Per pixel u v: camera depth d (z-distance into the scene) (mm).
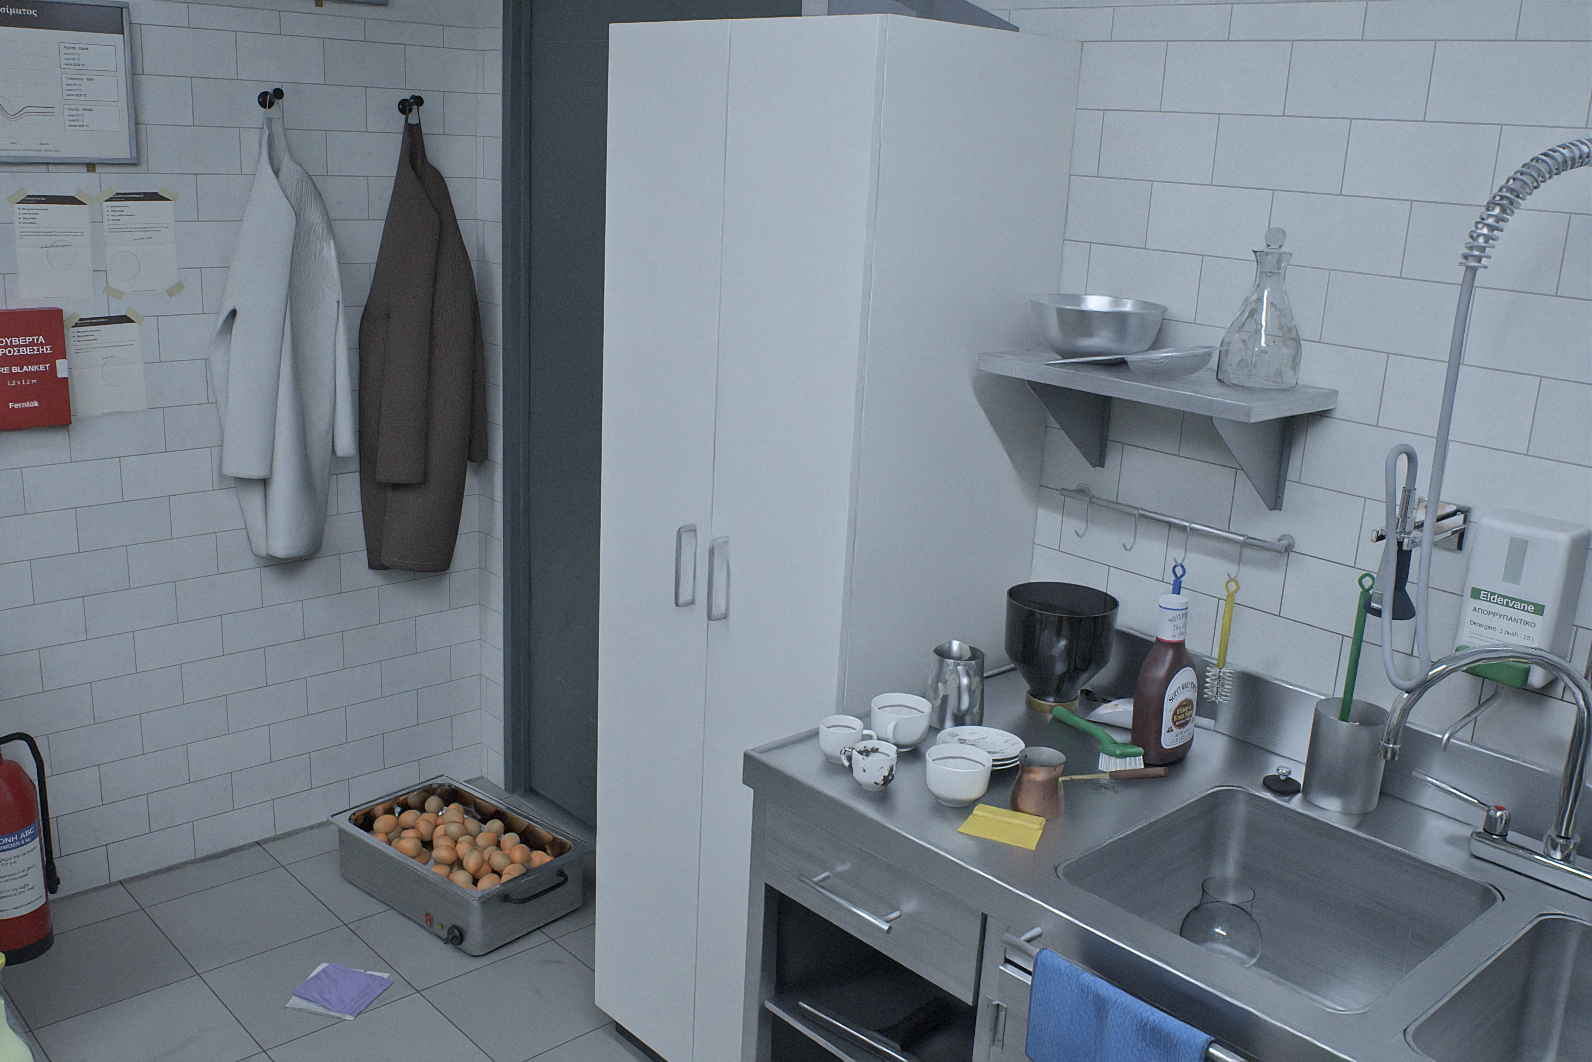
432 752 3806
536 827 3336
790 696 2220
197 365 3144
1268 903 1965
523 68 3339
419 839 3309
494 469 3642
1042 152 2172
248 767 3452
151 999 2859
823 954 2223
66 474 3007
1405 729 1942
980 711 2127
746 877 2372
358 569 3532
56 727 3114
